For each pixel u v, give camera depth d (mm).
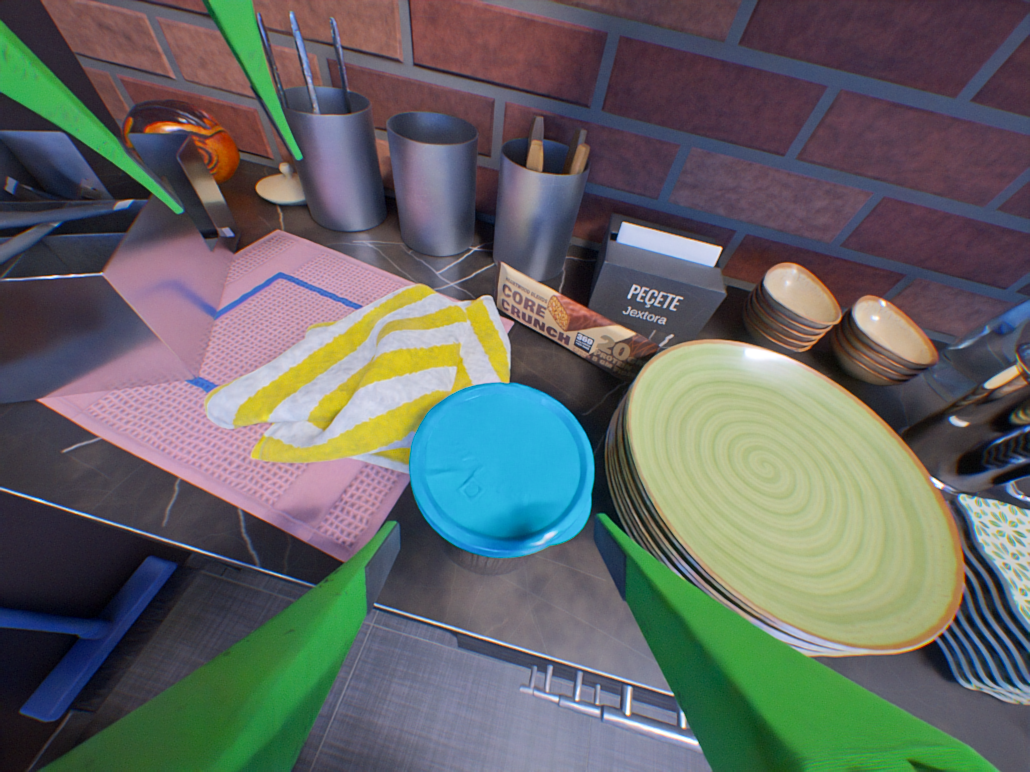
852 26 321
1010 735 234
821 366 443
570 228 430
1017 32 303
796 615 195
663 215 476
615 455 268
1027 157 356
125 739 53
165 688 819
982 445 315
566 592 250
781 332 396
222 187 501
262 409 273
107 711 784
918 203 406
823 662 245
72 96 154
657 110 398
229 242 406
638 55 368
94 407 280
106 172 484
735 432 287
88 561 690
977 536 247
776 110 375
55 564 638
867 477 274
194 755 51
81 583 688
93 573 705
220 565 979
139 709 58
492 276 461
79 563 676
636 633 240
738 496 252
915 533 242
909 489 261
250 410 272
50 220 238
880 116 359
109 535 716
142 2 433
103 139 162
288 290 390
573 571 259
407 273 441
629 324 440
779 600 202
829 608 206
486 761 821
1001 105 336
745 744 58
